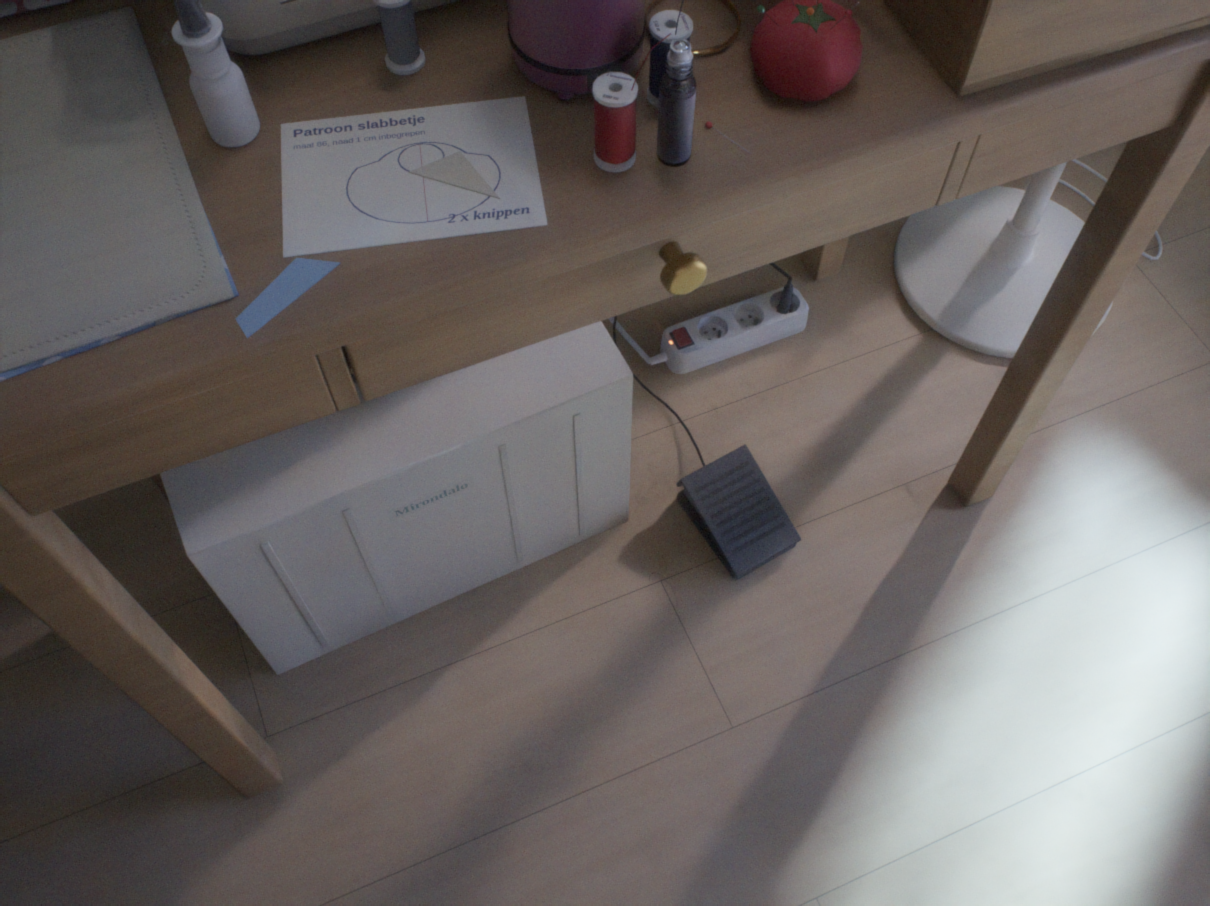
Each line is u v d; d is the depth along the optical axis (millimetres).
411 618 1306
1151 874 1160
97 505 1383
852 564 1339
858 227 790
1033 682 1265
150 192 643
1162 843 1176
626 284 735
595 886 1156
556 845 1177
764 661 1278
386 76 697
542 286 701
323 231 632
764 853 1172
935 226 1573
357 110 682
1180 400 1455
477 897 1151
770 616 1306
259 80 696
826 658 1280
